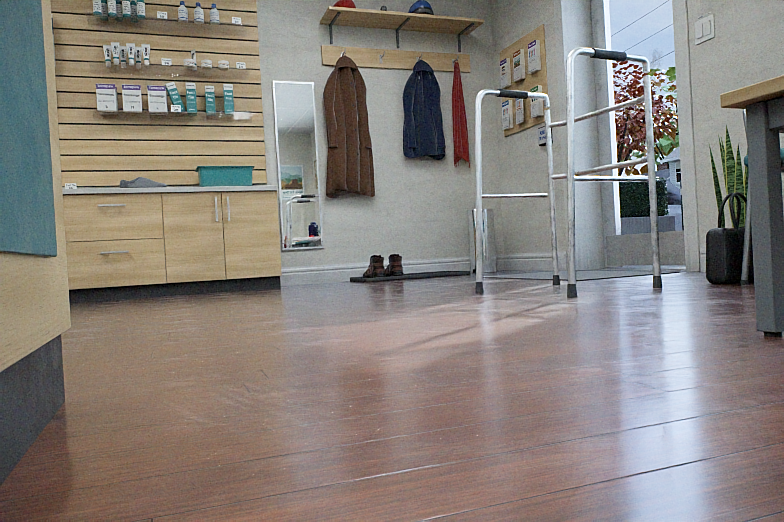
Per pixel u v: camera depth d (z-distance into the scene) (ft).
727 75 9.689
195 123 13.701
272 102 14.351
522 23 14.957
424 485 1.564
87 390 3.066
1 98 1.763
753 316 4.399
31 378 2.200
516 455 1.750
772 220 3.459
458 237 15.948
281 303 8.479
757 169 3.501
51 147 2.657
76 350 4.657
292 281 14.419
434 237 15.718
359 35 15.086
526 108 14.935
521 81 15.071
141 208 12.149
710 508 1.339
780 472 1.517
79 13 12.940
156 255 12.235
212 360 3.796
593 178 7.008
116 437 2.176
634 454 1.703
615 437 1.861
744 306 5.037
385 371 3.119
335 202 14.842
